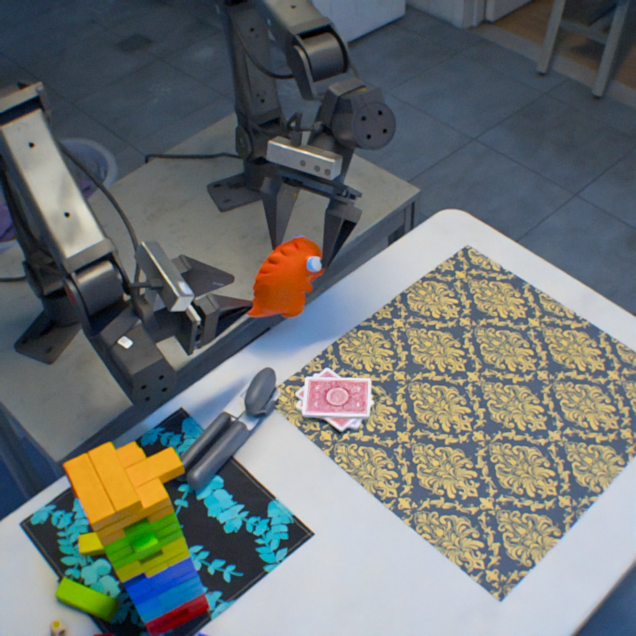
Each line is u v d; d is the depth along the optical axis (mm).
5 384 1177
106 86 3117
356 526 1021
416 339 1219
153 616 892
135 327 943
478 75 3066
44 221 893
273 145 1013
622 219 2497
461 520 1019
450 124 2851
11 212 1019
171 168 1502
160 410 1150
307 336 1232
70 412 1140
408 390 1158
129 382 918
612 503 1025
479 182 2632
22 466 1619
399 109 2921
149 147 2825
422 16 3394
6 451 1554
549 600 943
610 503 1025
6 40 3449
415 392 1155
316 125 1046
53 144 908
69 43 3380
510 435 1100
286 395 1159
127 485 757
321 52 1020
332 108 1011
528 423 1112
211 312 996
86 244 900
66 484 1072
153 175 1490
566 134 2799
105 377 1180
